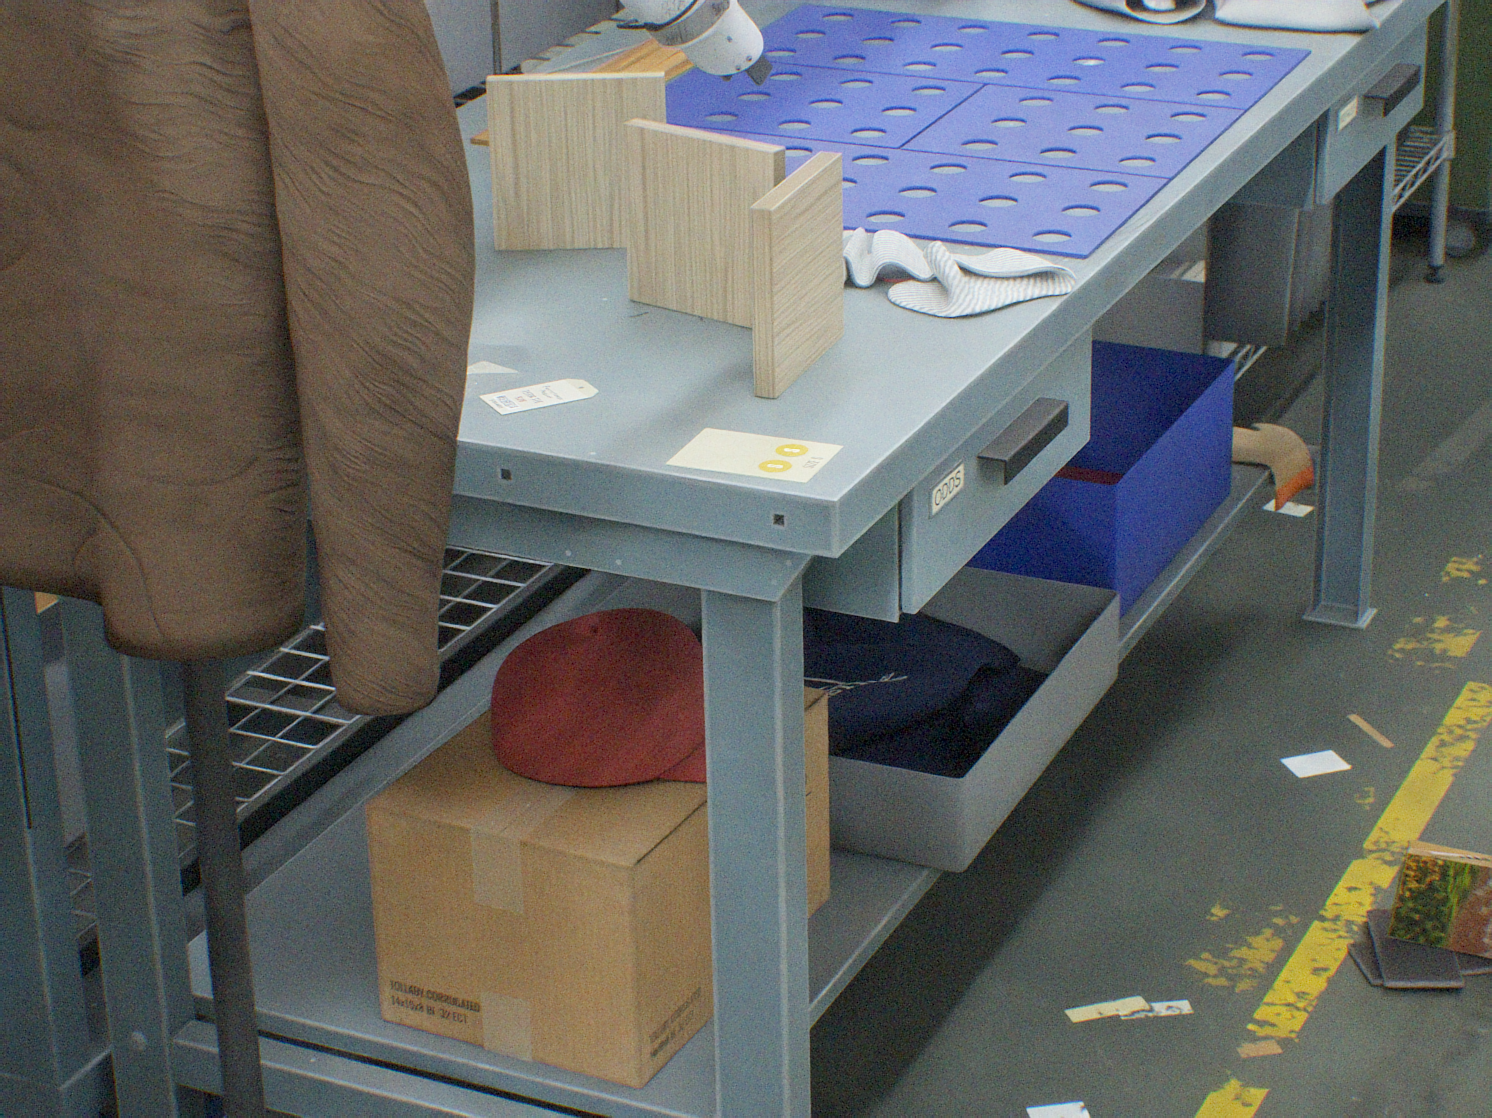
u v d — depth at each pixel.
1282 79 3.340
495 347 2.674
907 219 2.940
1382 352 4.061
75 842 3.731
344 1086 2.865
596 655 2.835
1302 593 4.269
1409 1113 3.172
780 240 2.516
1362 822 3.704
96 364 2.129
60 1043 2.944
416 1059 2.876
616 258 2.872
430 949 2.856
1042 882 3.598
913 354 2.637
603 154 2.863
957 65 3.400
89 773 2.852
